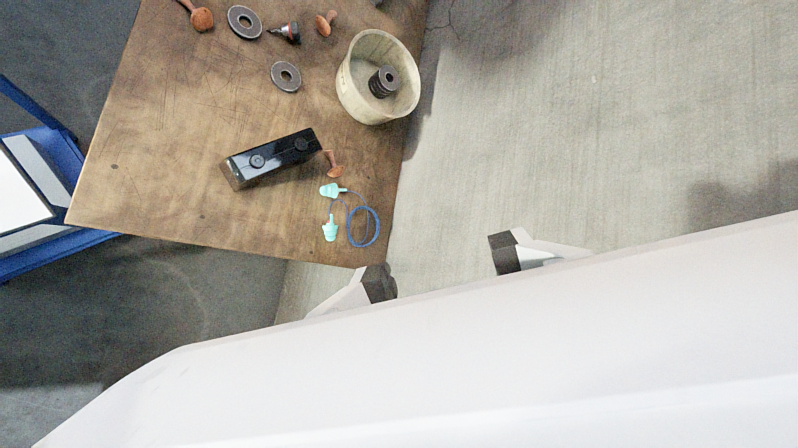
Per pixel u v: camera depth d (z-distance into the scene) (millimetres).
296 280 1200
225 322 1224
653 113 309
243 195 511
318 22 574
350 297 114
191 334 1157
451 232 519
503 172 454
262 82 535
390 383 55
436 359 56
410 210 639
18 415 903
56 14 977
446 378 51
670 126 295
